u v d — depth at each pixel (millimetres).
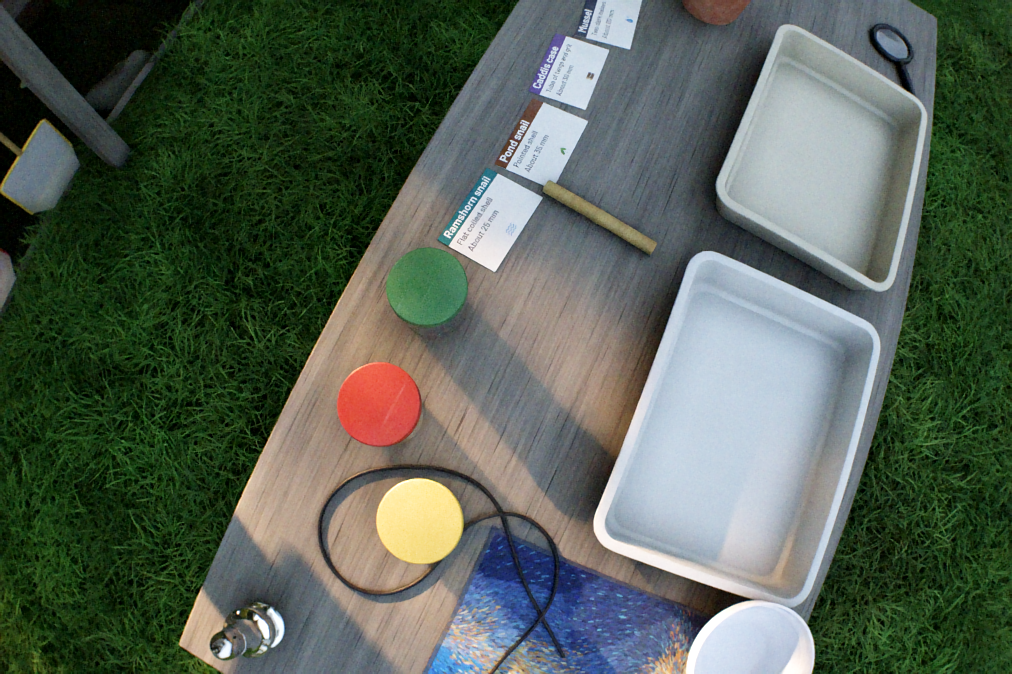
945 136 1612
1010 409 1394
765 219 645
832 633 1276
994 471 1348
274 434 626
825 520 569
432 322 579
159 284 1411
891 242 658
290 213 1465
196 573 1257
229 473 1326
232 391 1347
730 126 736
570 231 692
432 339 657
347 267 1433
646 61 756
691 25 777
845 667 1252
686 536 610
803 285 687
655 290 678
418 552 527
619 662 578
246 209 1474
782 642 553
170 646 1216
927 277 1498
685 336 662
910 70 784
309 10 1611
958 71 1711
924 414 1406
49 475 1290
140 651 1197
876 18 808
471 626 584
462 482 621
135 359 1369
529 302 670
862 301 685
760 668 558
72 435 1327
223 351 1371
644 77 750
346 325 658
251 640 508
